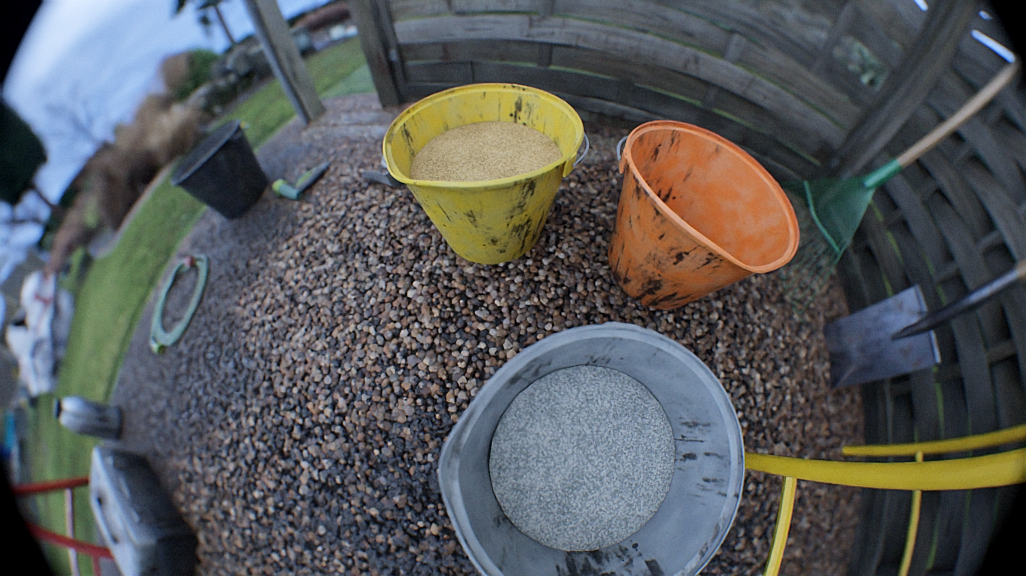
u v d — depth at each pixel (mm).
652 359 259
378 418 388
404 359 441
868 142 364
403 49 712
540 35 604
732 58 467
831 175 543
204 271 512
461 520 165
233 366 403
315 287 511
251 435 344
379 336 459
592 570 173
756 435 357
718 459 195
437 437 379
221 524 225
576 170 684
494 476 251
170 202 729
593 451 262
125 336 383
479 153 429
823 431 332
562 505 234
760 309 484
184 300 474
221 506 249
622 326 237
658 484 239
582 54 631
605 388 296
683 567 134
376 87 827
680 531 176
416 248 560
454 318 480
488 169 408
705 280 319
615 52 590
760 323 471
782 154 625
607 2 471
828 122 437
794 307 487
